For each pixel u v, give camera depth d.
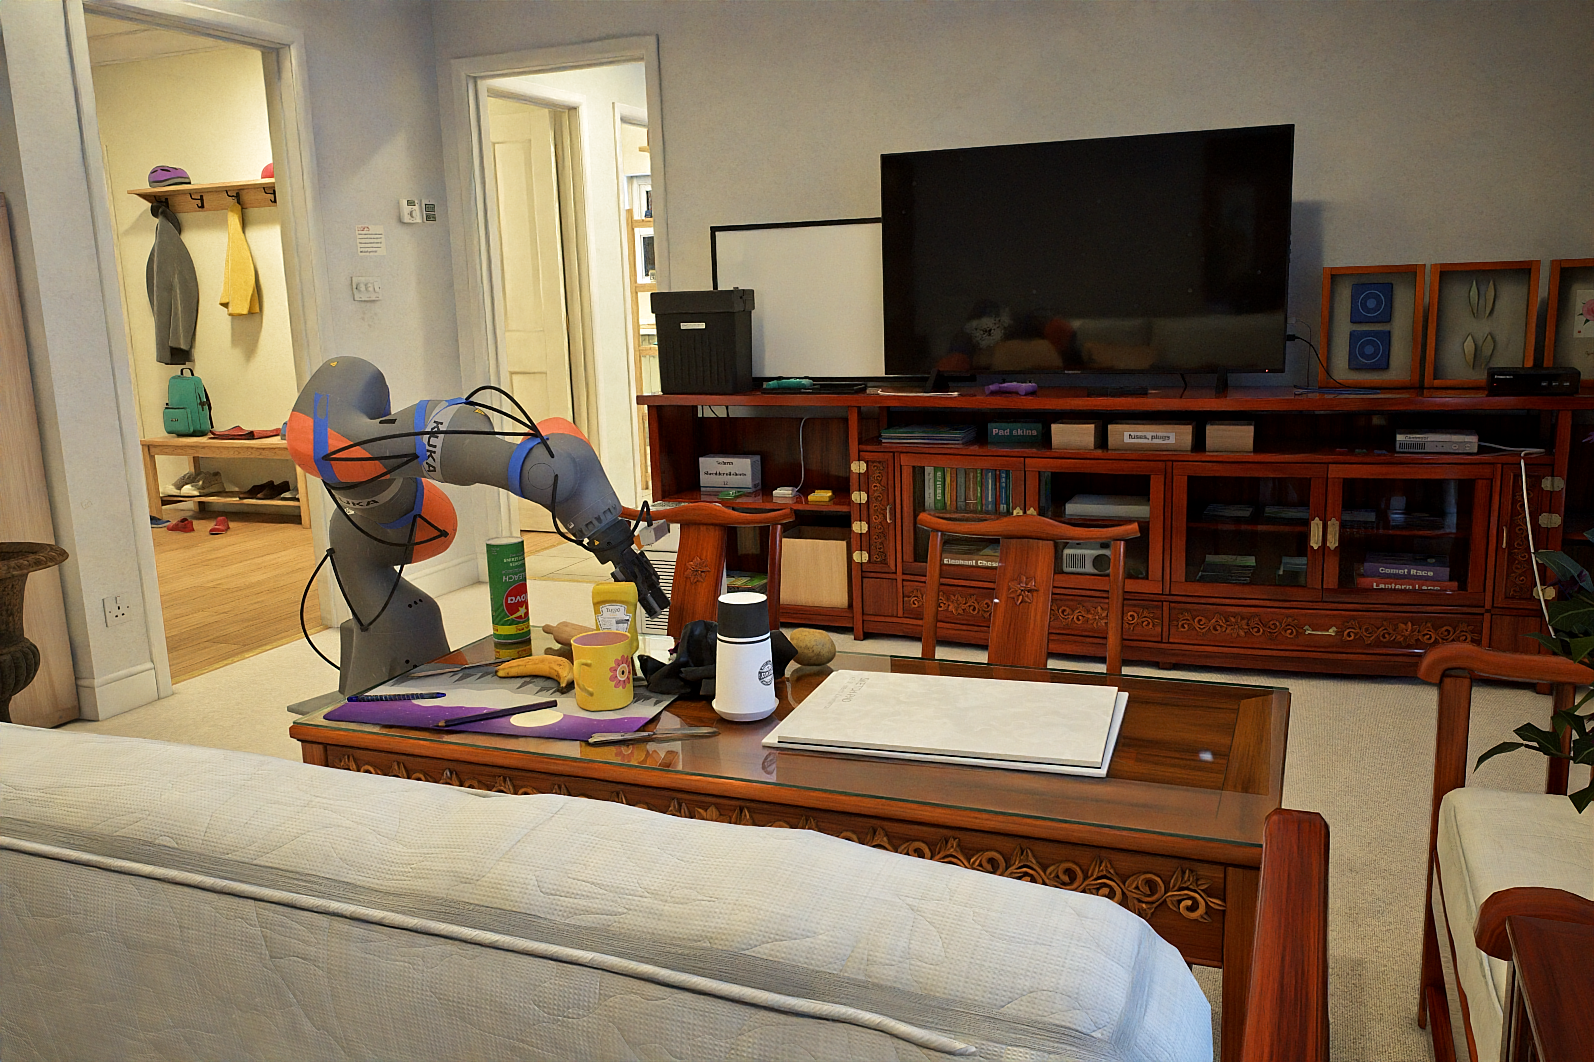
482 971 0.546
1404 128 3.706
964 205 3.969
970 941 0.495
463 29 4.823
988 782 1.567
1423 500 3.778
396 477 2.138
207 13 3.879
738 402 4.188
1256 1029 0.832
